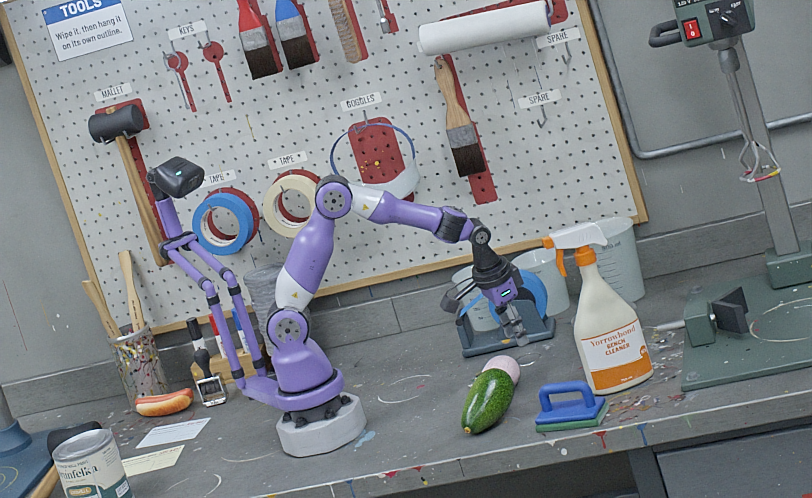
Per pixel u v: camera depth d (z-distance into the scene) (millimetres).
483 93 3046
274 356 2758
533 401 2654
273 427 2919
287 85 3141
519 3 2991
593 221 3048
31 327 3435
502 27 2917
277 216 3150
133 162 3219
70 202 3312
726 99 2960
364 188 2716
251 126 3179
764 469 2441
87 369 3396
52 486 2927
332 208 2695
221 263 2959
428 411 2757
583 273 2571
